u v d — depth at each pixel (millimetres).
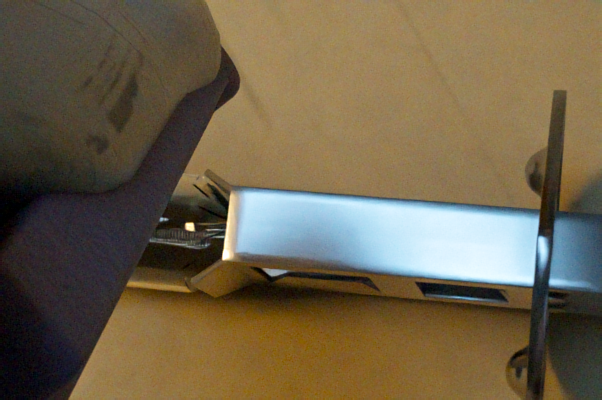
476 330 112
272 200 99
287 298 111
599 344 113
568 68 116
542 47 116
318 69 114
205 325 110
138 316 110
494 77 115
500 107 115
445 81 115
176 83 56
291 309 111
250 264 99
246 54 114
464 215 97
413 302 112
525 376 98
